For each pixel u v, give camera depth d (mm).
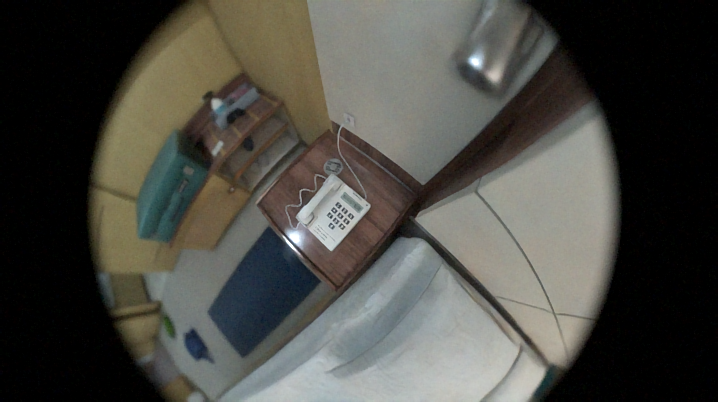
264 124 957
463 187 201
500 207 134
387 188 506
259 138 922
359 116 373
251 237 1017
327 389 275
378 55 180
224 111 637
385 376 207
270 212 489
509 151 108
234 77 630
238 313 852
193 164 485
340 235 439
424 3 64
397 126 311
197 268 932
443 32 88
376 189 505
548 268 94
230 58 492
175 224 510
